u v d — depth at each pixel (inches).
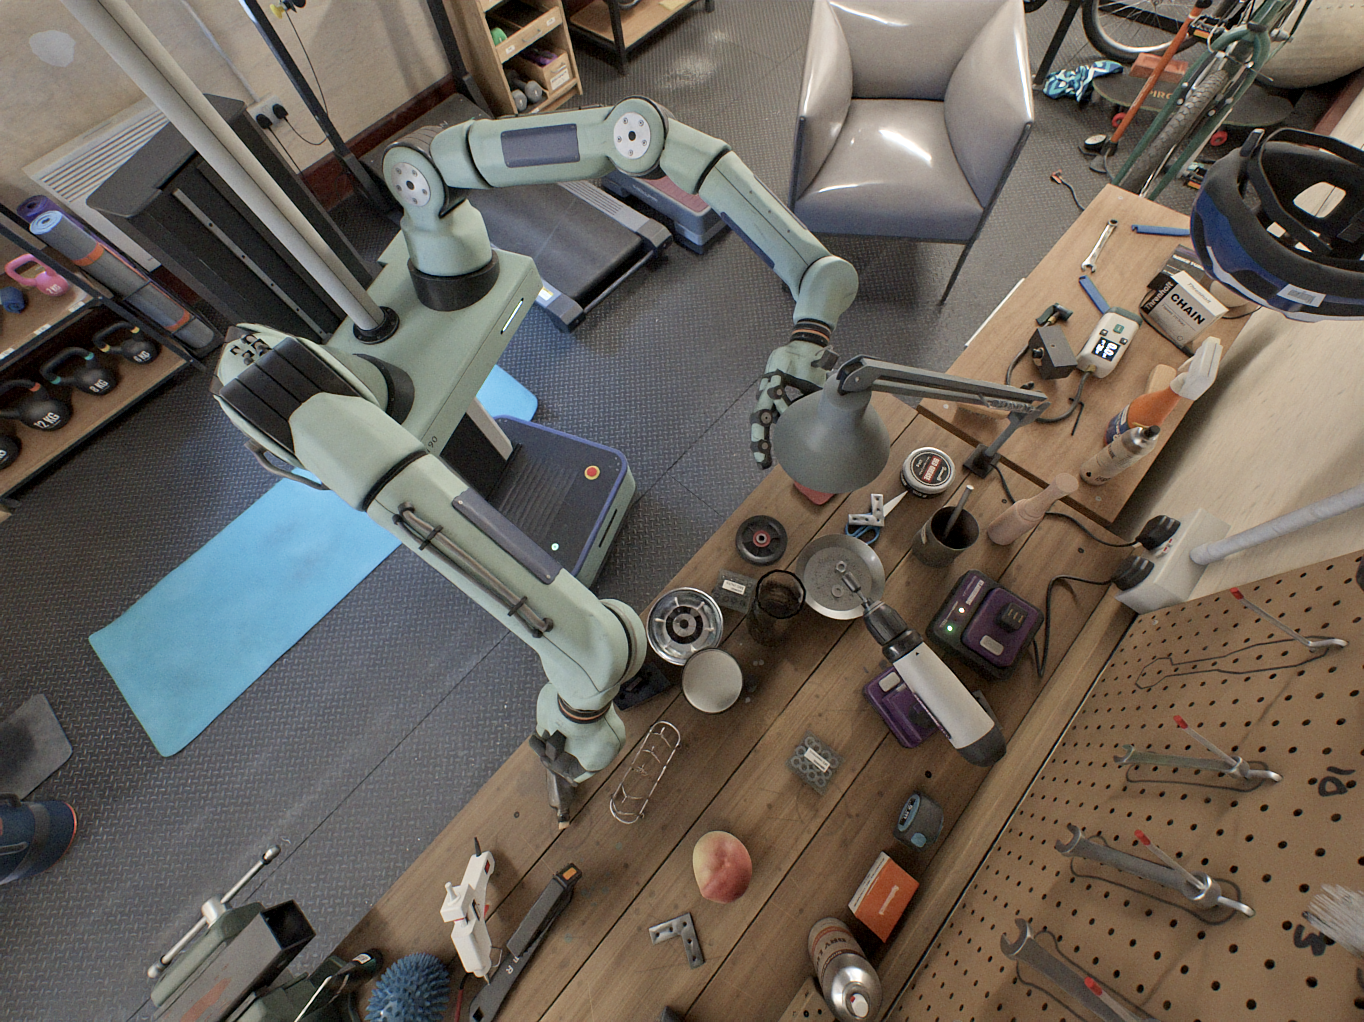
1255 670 19.30
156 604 78.53
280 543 80.74
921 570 36.59
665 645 34.70
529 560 19.59
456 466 61.49
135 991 60.71
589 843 31.92
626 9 115.53
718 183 31.74
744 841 31.34
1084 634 33.62
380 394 36.36
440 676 71.60
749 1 126.46
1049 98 105.65
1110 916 17.36
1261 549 25.96
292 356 18.69
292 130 98.44
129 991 60.75
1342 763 14.35
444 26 95.36
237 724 71.25
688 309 92.32
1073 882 19.80
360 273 43.07
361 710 70.70
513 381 86.89
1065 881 20.19
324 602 76.60
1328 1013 11.08
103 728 72.43
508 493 69.68
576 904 30.80
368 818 65.67
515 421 73.94
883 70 77.58
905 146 75.35
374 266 44.77
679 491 79.28
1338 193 57.96
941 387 24.80
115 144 80.88
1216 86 53.03
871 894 28.13
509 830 32.50
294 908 29.13
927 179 73.95
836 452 23.16
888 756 32.46
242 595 78.03
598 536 67.92
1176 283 42.29
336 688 72.06
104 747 71.44
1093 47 107.85
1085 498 39.66
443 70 110.72
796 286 33.53
